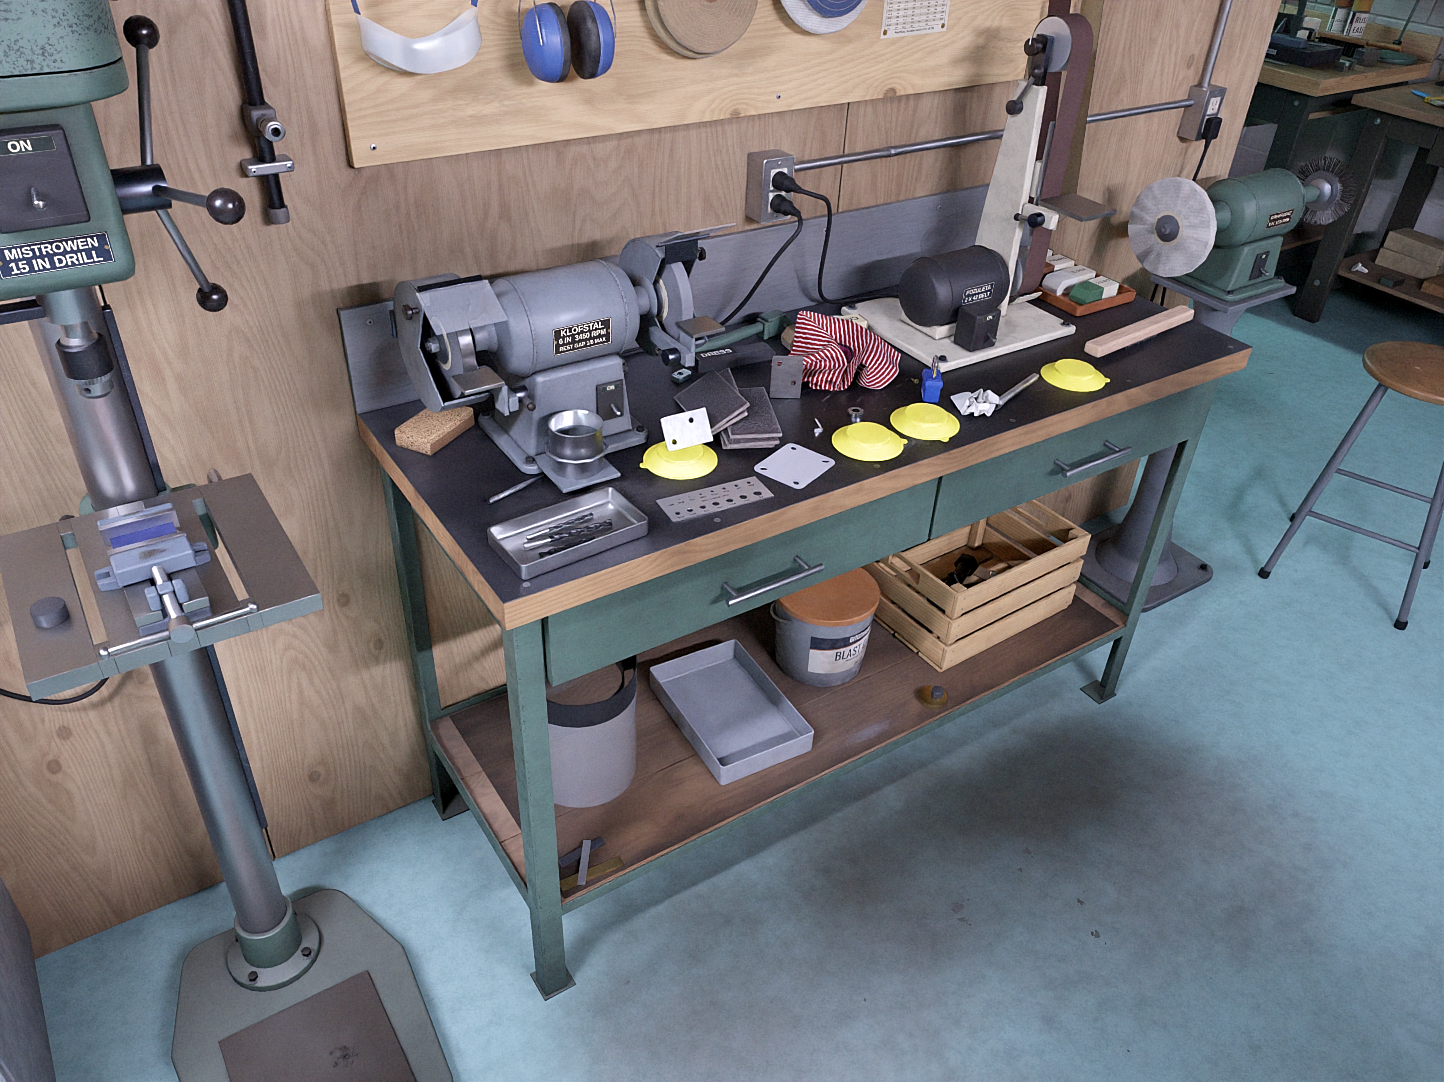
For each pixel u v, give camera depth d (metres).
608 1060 1.811
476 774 2.004
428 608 1.986
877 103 1.968
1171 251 2.300
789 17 1.756
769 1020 1.881
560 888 1.812
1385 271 4.308
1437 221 4.426
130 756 1.799
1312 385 3.960
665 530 1.482
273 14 1.372
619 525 1.481
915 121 2.039
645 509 1.521
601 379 1.586
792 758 2.070
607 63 1.525
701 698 2.186
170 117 1.366
